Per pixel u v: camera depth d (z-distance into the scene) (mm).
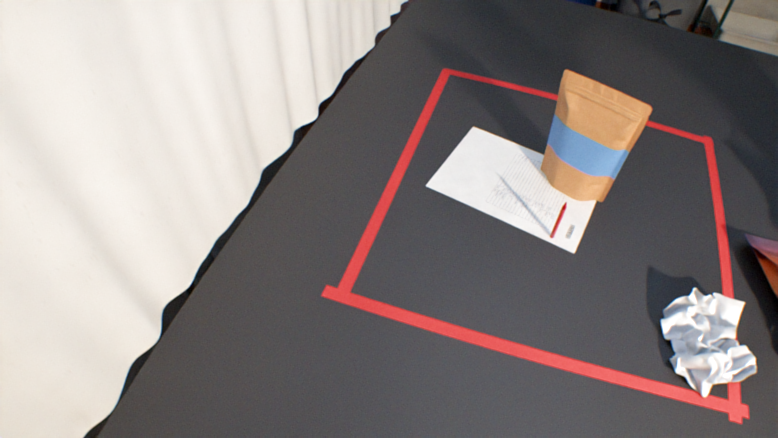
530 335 679
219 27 637
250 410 611
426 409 612
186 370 646
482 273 752
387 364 655
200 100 650
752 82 1146
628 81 1119
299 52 871
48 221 445
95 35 440
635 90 1093
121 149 523
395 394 626
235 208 826
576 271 750
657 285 727
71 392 523
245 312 710
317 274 755
